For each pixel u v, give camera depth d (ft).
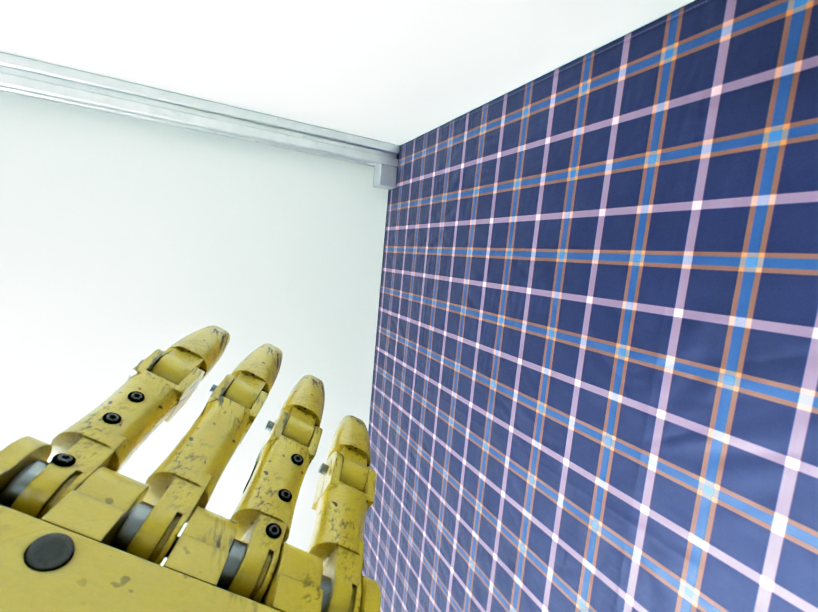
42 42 1.598
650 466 1.099
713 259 0.978
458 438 1.908
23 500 0.231
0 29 1.523
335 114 2.110
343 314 2.701
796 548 0.829
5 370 1.973
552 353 1.415
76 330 2.075
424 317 2.230
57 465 0.249
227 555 0.250
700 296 1.001
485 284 1.760
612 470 1.199
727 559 0.935
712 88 0.990
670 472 1.053
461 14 1.176
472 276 1.846
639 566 1.119
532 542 1.474
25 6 1.348
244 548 0.276
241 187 2.318
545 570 1.416
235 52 1.534
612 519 1.195
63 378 2.079
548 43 1.283
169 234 2.194
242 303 2.410
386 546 2.584
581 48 1.294
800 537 0.824
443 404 2.033
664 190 1.087
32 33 1.531
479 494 1.756
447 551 1.964
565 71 1.399
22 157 1.890
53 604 0.182
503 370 1.640
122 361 2.183
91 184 2.016
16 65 1.742
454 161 2.006
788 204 0.855
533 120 1.529
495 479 1.665
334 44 1.409
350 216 2.625
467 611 1.809
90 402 2.146
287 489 0.334
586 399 1.286
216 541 0.260
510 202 1.631
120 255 2.111
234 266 2.361
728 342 0.945
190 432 0.335
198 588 0.223
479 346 1.785
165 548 0.248
